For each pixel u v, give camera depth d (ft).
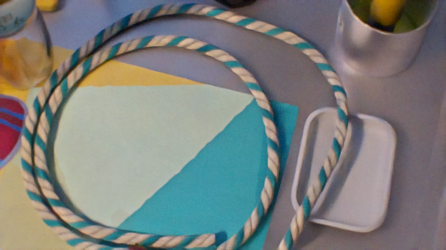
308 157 2.403
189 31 2.611
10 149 2.422
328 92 2.520
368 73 2.531
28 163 2.379
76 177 2.395
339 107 2.410
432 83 2.534
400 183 2.393
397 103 2.504
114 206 2.357
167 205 2.359
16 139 2.427
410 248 2.310
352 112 2.437
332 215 2.335
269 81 2.535
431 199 2.187
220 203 2.362
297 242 2.316
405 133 2.462
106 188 2.380
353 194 2.363
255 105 2.497
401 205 2.364
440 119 2.428
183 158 2.421
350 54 2.502
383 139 2.428
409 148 2.441
